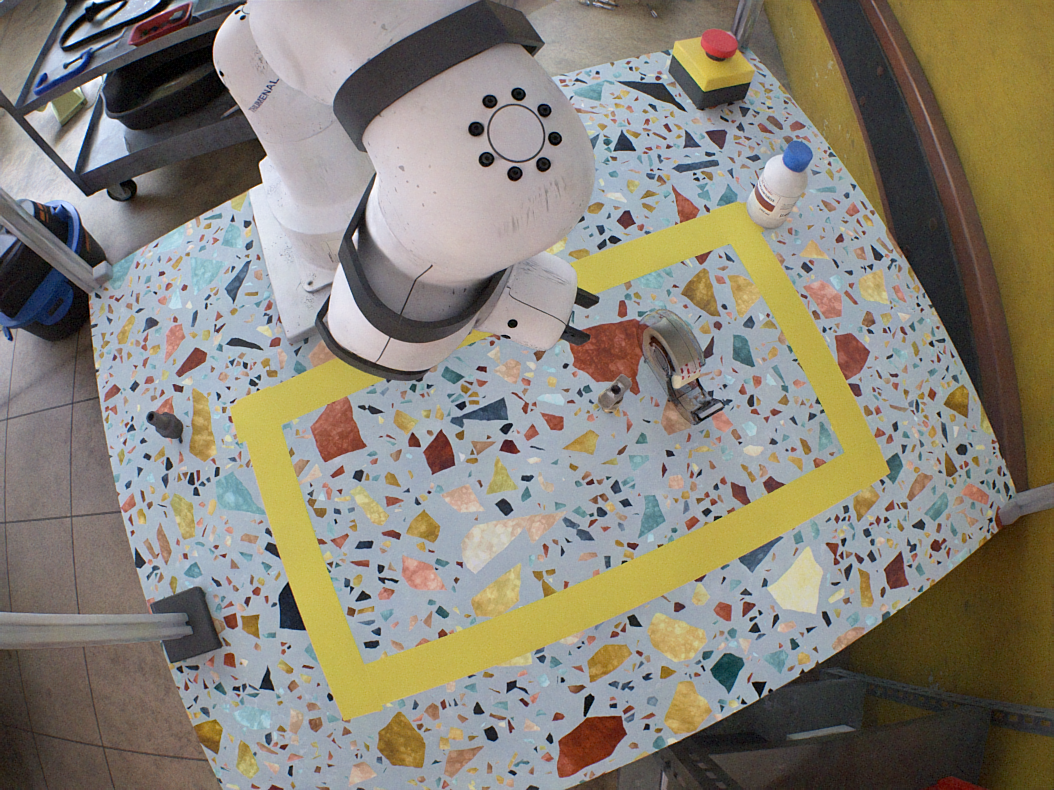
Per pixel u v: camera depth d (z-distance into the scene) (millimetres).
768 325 564
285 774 462
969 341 761
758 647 488
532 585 508
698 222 593
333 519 524
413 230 219
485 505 526
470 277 274
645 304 570
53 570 1228
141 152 1287
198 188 1500
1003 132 666
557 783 461
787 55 1549
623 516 521
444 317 320
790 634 490
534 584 508
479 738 474
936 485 519
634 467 532
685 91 636
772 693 1024
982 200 760
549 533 519
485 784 462
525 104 189
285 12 168
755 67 656
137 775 1094
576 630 497
